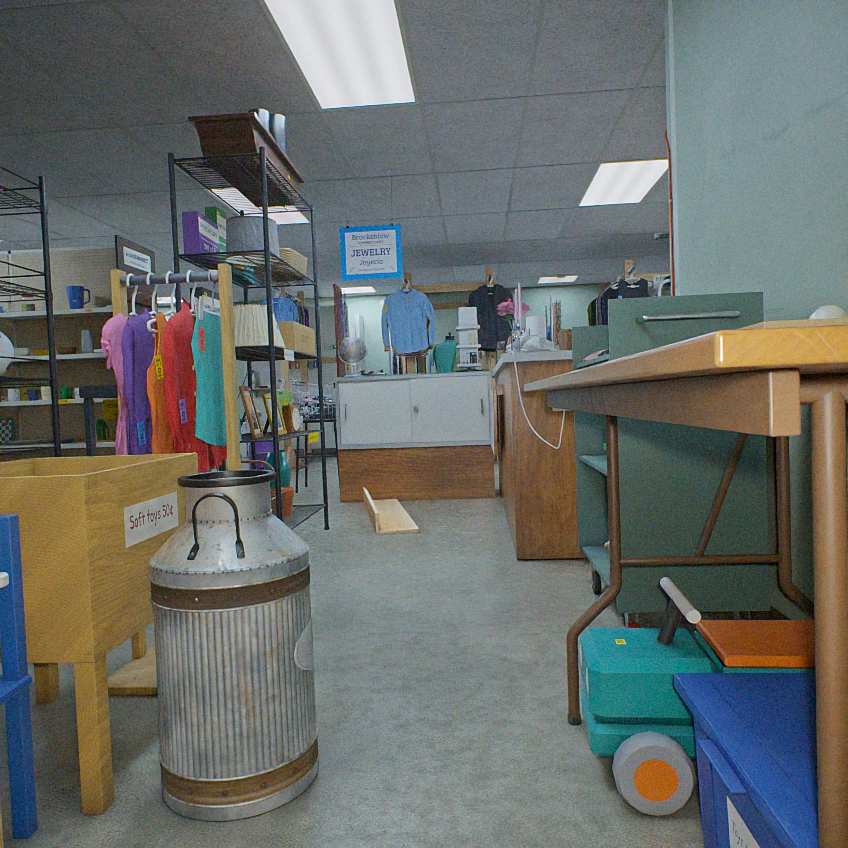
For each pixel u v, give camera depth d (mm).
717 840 970
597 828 1148
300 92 3755
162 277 1920
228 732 1203
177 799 1230
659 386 638
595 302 8203
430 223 6664
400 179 5301
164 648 1233
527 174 5302
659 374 458
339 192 5568
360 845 1128
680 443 1829
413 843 1128
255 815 1221
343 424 5017
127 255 5243
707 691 1007
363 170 5062
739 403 445
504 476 4165
